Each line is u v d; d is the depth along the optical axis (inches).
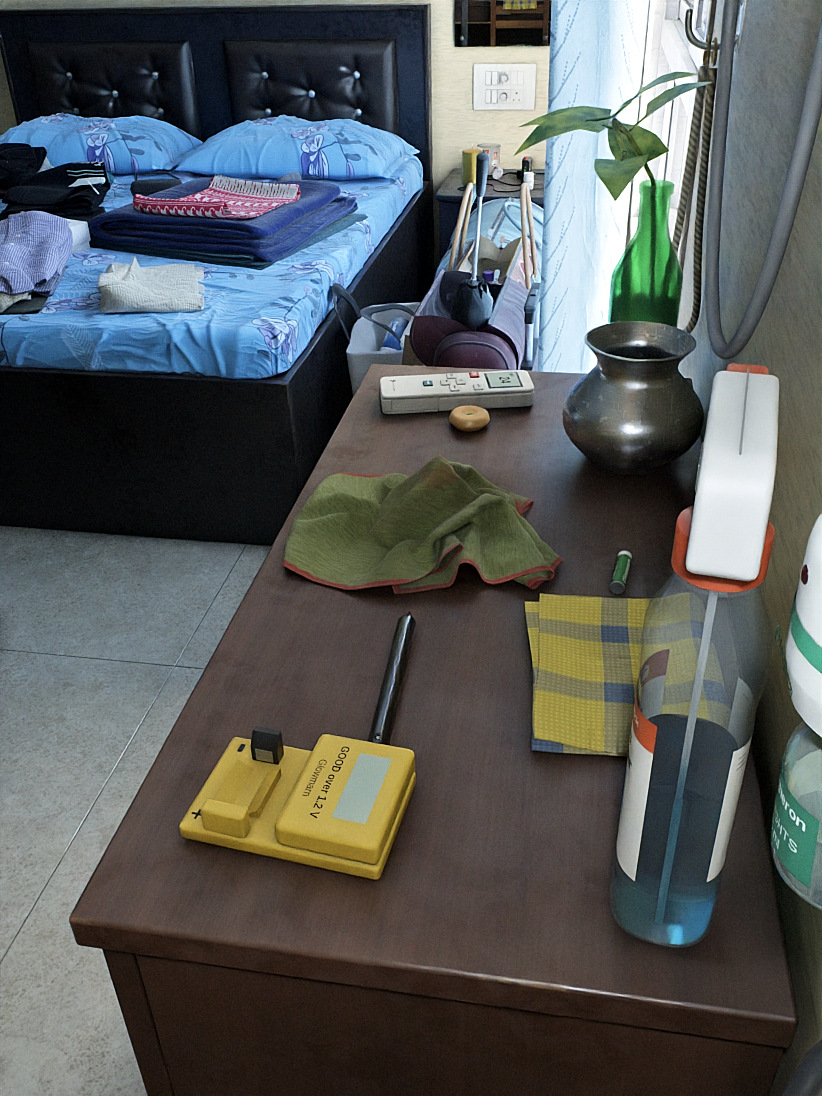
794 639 8.78
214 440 83.88
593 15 48.10
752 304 20.52
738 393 14.13
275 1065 20.84
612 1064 18.74
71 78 142.26
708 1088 18.63
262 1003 19.67
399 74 134.98
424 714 23.33
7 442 87.67
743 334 21.44
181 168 127.43
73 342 82.00
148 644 77.11
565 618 25.79
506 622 26.31
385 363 89.98
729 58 24.30
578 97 49.75
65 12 137.78
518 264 89.33
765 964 17.57
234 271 93.48
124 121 133.45
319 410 90.38
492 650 25.32
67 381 83.24
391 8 130.55
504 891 19.02
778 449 23.68
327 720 23.23
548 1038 18.65
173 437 84.42
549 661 24.16
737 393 14.13
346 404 100.68
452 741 22.54
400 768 20.34
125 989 20.41
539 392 39.09
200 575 85.18
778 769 21.23
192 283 89.43
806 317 21.70
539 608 26.16
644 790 16.14
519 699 23.70
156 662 75.19
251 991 19.51
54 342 82.30
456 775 21.64
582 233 53.63
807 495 20.41
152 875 19.53
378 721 22.45
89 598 82.62
